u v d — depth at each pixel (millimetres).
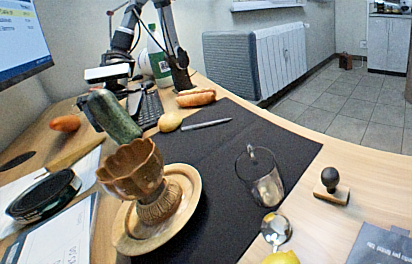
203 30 949
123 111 163
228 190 186
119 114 153
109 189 60
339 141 336
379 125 1362
